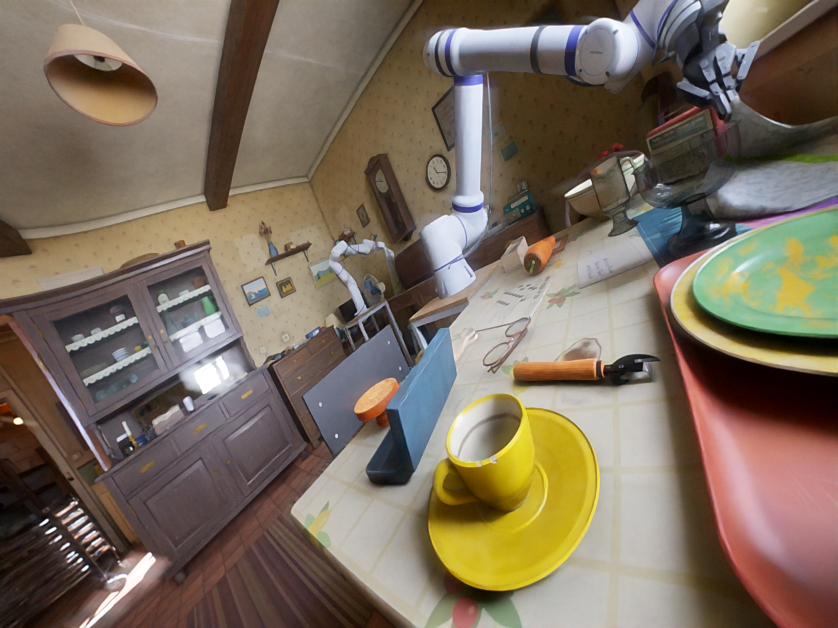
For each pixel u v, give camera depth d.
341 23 1.775
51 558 1.513
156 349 1.759
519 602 0.125
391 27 2.066
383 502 0.255
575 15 1.419
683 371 0.163
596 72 0.450
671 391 0.178
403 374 0.895
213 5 1.164
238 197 2.768
